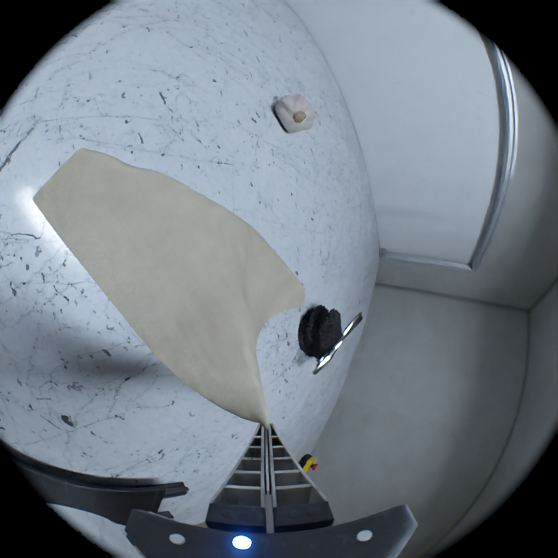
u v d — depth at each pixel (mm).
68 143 66
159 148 135
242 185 222
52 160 60
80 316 104
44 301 76
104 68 52
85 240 102
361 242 694
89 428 94
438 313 1247
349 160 517
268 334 307
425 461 694
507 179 290
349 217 549
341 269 539
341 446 1082
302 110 219
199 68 128
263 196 254
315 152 349
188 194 157
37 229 66
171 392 178
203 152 172
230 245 192
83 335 106
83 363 103
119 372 132
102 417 109
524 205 346
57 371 81
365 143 596
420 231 821
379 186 740
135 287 138
